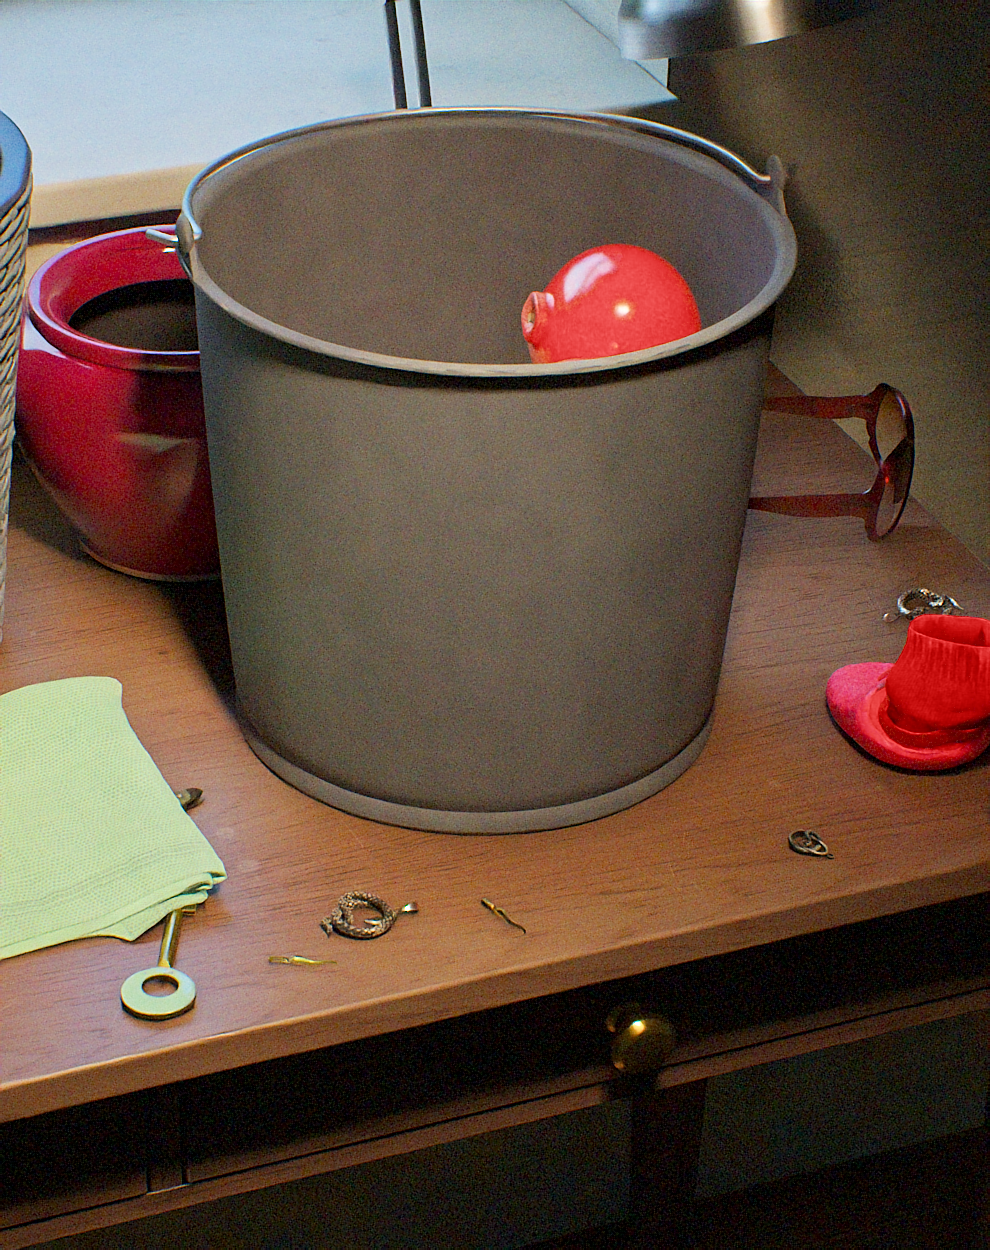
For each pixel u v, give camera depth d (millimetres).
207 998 1462
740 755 1643
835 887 1547
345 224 1666
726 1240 2446
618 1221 2462
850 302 2112
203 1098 1504
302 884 1539
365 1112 1548
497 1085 1572
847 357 2134
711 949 1529
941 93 2057
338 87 1954
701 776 1626
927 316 2142
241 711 1649
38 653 1710
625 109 1942
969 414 2198
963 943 1649
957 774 1633
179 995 1455
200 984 1471
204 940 1499
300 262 1657
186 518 1718
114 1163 1503
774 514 1858
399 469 1459
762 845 1575
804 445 1931
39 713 1603
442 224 1686
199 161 1854
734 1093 2441
